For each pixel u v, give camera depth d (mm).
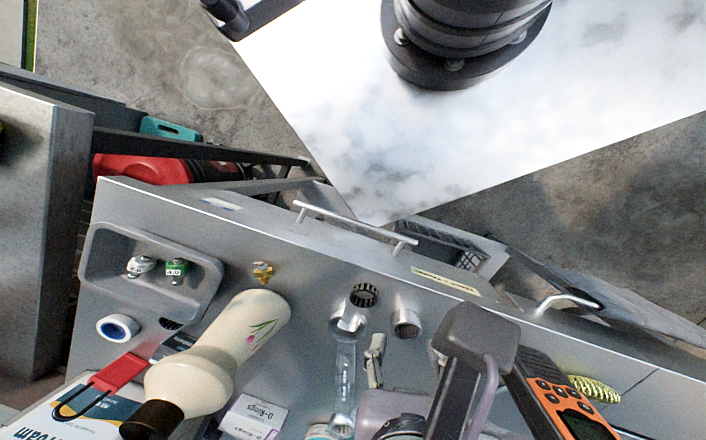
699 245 1006
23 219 304
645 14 308
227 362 192
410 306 275
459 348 86
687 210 973
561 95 344
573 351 268
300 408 346
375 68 361
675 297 1081
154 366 177
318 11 348
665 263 1043
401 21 270
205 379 171
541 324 270
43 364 408
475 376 91
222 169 891
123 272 306
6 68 814
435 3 213
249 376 339
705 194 949
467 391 90
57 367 439
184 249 272
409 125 378
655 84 327
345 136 394
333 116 387
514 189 1027
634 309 320
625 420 287
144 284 305
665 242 1018
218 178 862
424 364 297
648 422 284
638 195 978
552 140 361
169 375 169
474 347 85
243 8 191
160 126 1102
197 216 273
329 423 330
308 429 349
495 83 349
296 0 199
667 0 302
